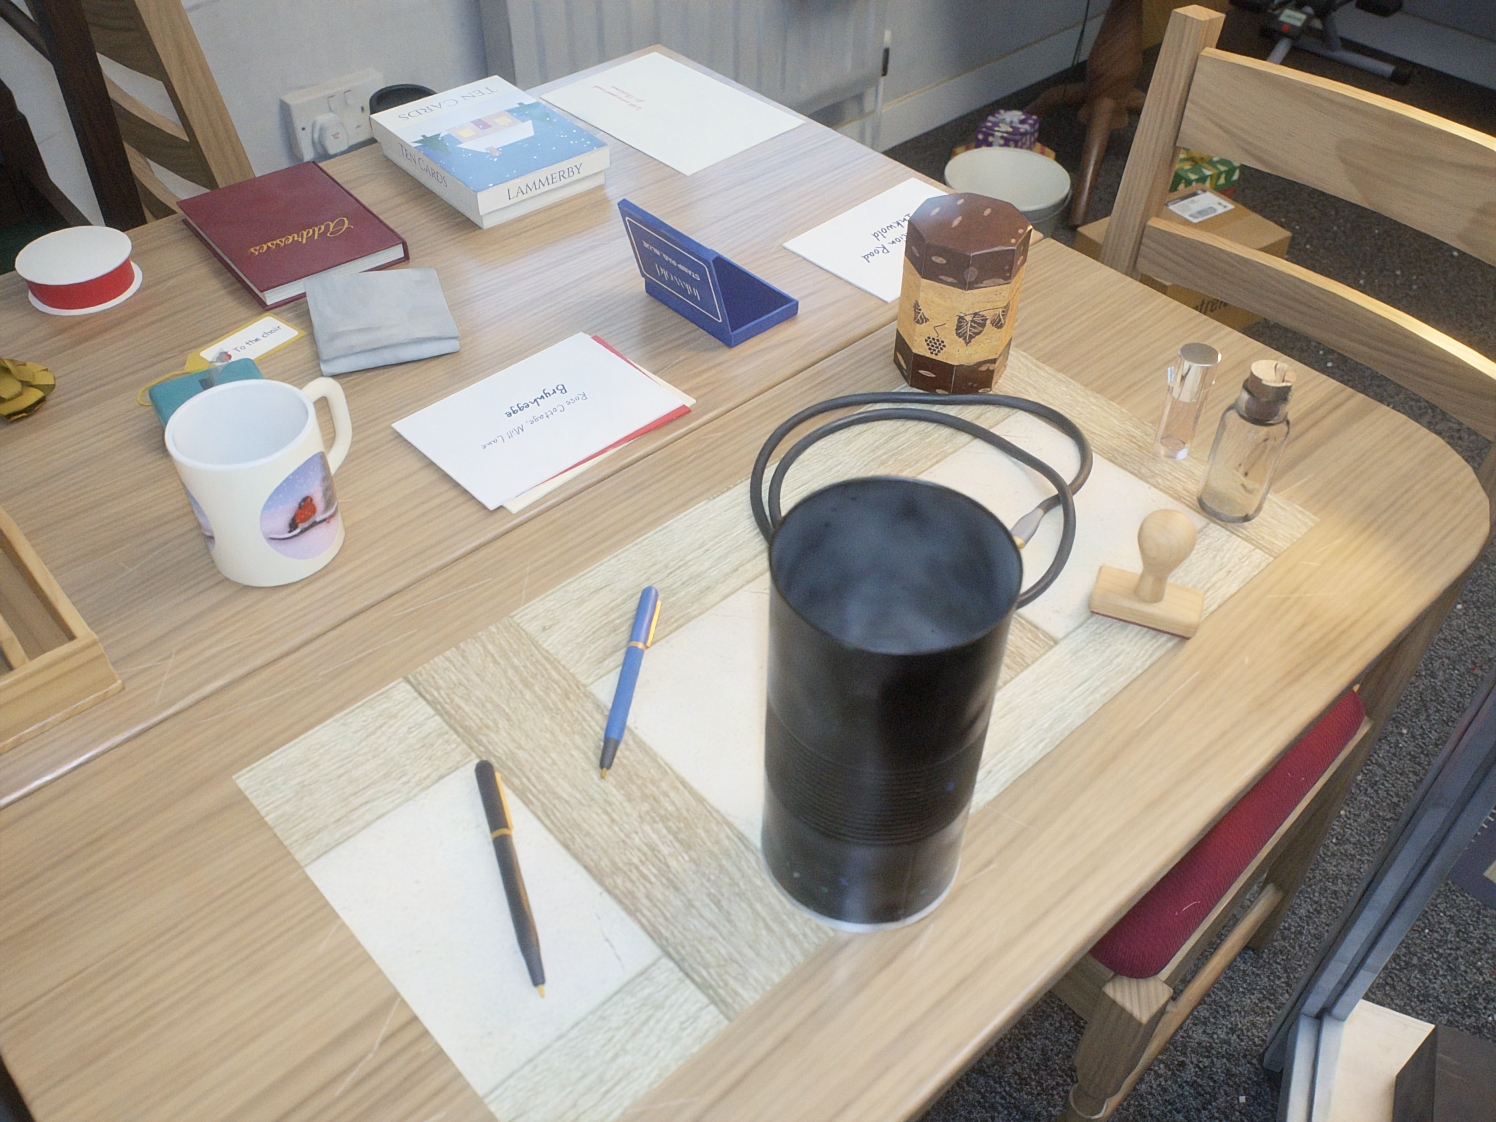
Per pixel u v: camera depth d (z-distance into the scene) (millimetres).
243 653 749
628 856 656
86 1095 568
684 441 890
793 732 552
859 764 539
